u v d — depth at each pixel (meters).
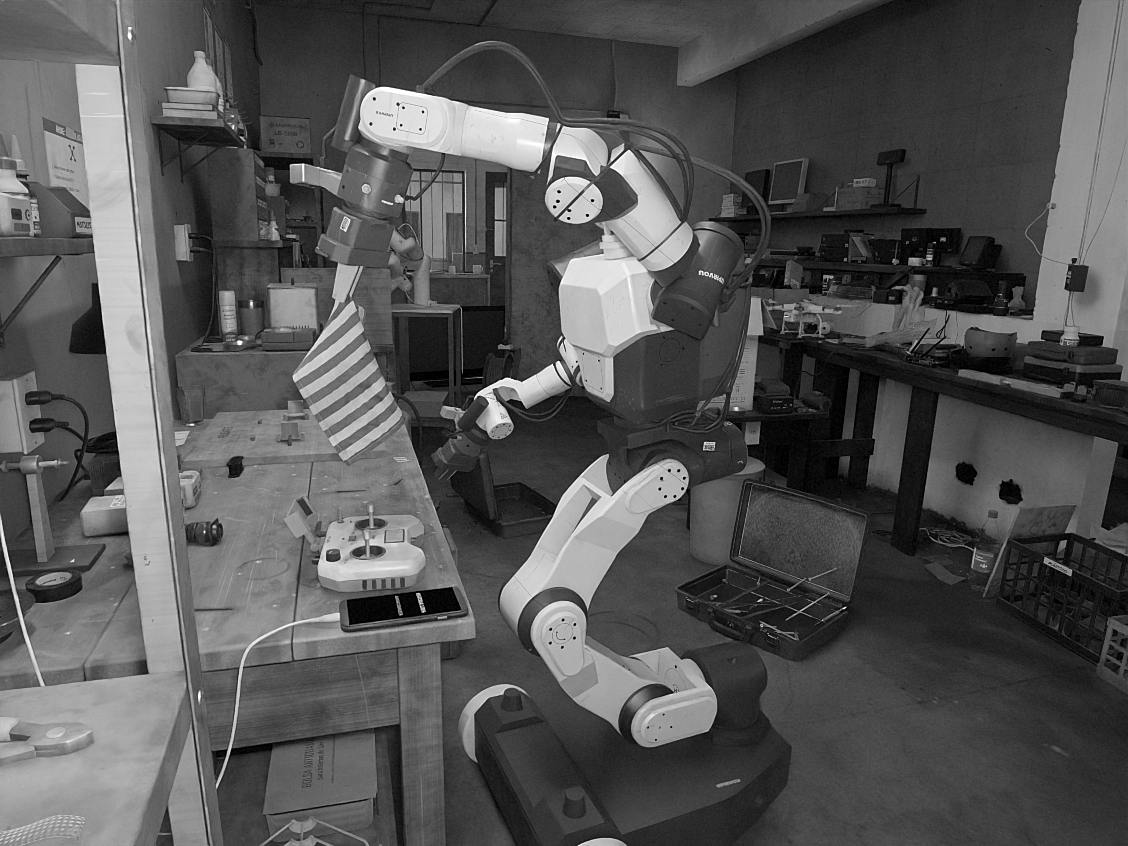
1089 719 2.010
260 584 0.977
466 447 1.831
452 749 1.852
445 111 0.924
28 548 1.067
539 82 0.928
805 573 2.628
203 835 0.541
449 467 1.879
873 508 3.691
